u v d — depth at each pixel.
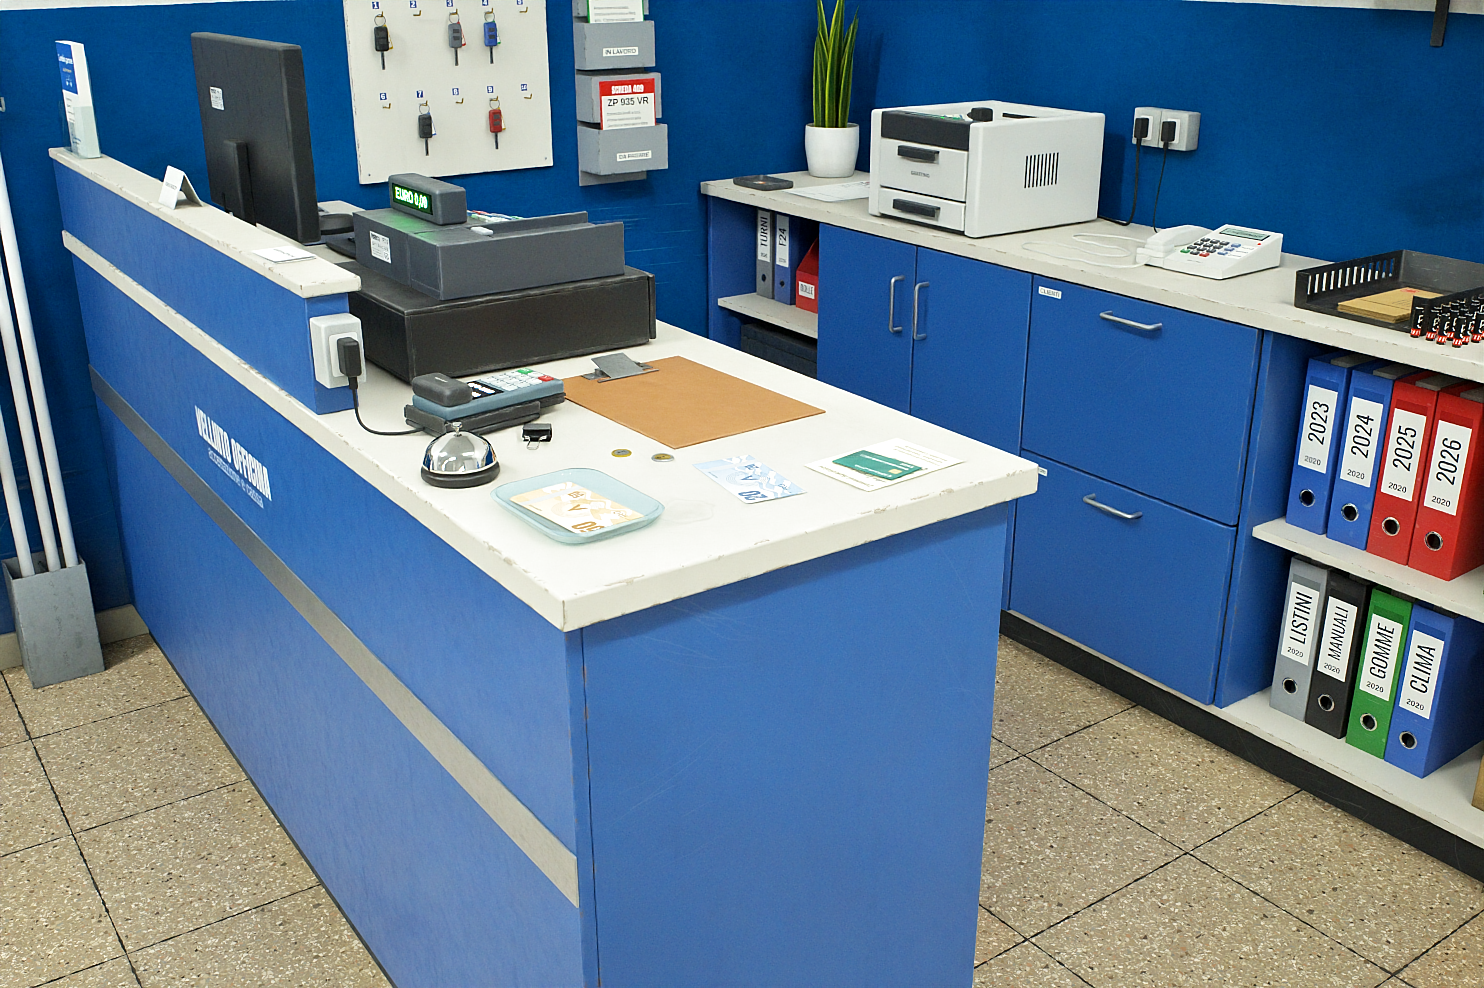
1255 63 2.915
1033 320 2.907
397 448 1.630
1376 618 2.513
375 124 3.237
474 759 1.550
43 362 2.985
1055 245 2.991
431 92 3.292
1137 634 2.853
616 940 1.444
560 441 1.652
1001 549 1.616
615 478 1.537
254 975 2.183
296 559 1.984
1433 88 2.619
